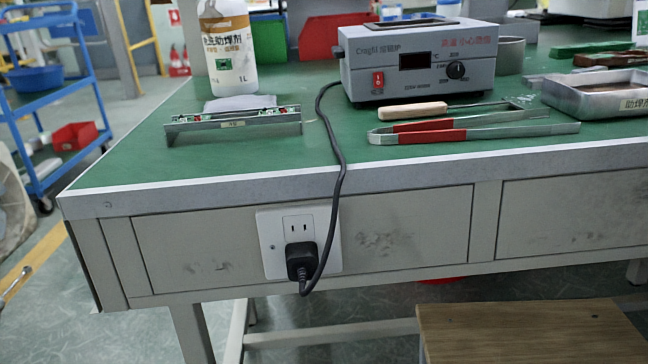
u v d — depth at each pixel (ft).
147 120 2.132
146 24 16.840
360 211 1.472
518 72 2.454
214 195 1.396
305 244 1.459
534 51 3.052
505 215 1.518
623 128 1.548
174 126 1.721
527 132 1.536
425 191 1.455
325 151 1.560
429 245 1.551
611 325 1.986
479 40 1.929
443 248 1.561
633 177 1.485
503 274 4.641
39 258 5.624
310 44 3.382
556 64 2.607
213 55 2.350
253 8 4.840
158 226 1.446
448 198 1.473
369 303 4.383
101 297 1.550
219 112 1.833
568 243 1.588
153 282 1.541
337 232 1.467
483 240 1.558
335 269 1.533
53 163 7.110
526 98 1.983
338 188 1.335
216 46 2.320
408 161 1.412
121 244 1.466
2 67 11.997
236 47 2.333
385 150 1.525
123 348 4.071
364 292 4.542
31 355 4.077
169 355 3.950
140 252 1.488
